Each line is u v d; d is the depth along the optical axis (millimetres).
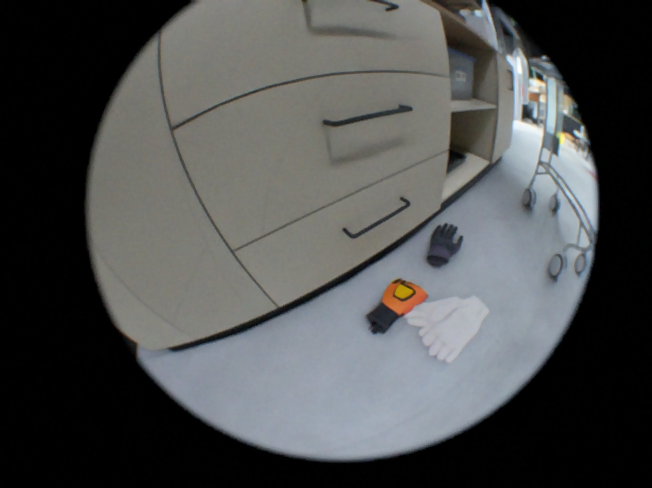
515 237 650
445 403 244
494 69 570
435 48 326
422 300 506
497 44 1153
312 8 175
